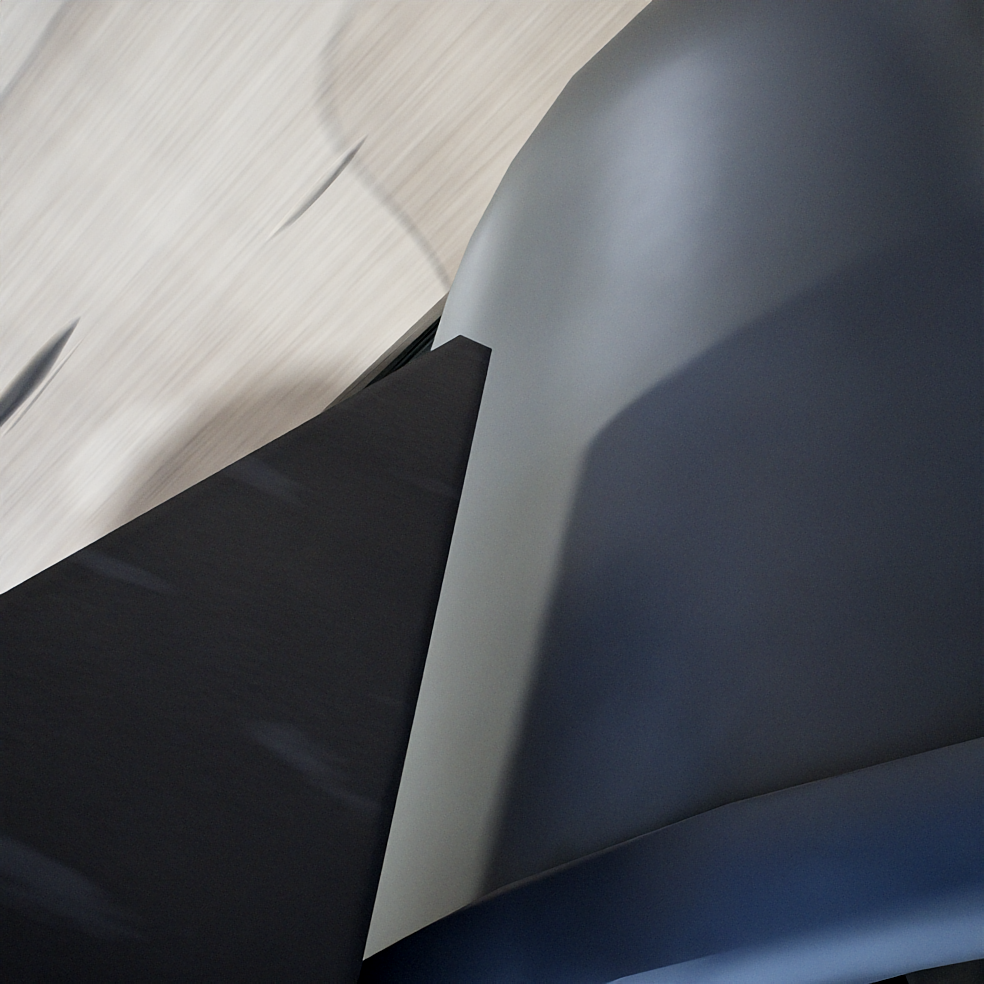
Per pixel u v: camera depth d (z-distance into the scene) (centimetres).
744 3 11.7
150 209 17.6
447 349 9.2
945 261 9.4
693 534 9.0
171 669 6.2
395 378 8.7
